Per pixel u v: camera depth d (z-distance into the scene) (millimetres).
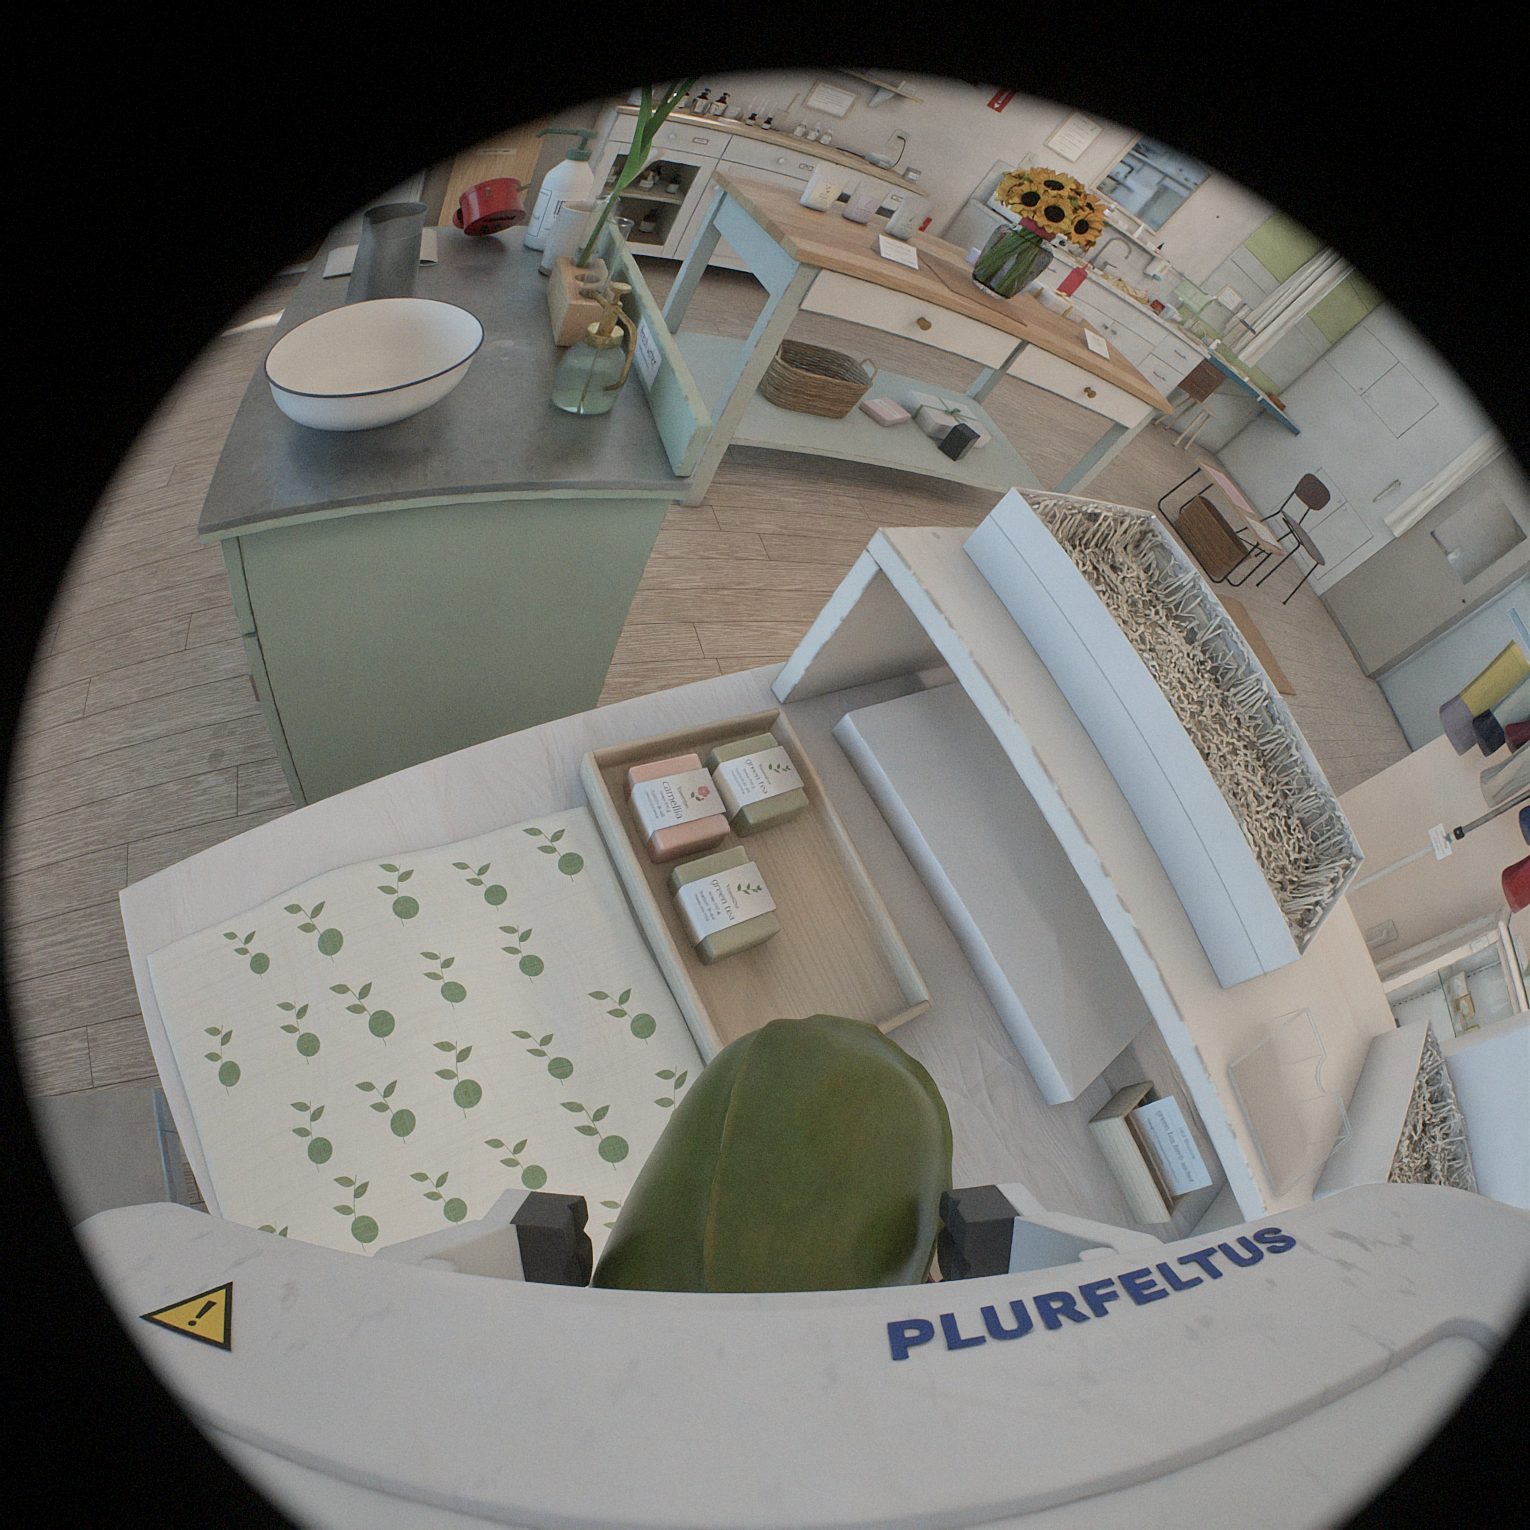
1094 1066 576
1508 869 1267
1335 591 4420
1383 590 4037
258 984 352
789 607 1688
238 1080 326
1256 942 401
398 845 429
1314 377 3810
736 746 532
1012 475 2089
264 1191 310
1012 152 2063
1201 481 4152
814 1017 153
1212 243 2645
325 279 503
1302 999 481
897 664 653
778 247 1112
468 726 841
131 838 840
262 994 352
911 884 599
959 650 441
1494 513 2932
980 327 1314
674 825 487
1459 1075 476
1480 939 1406
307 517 424
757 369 1315
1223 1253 71
